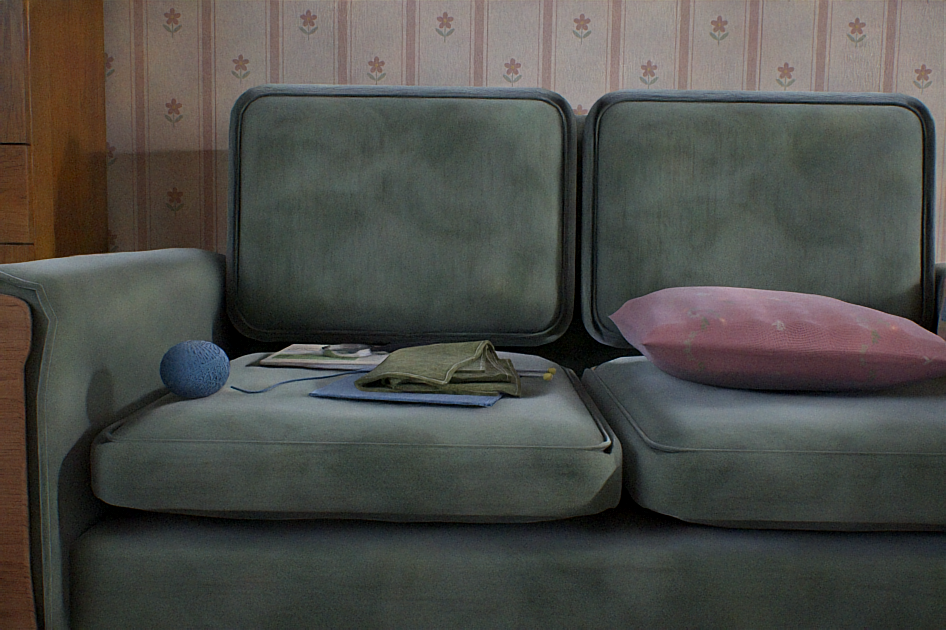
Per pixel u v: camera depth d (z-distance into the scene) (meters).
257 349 1.681
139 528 1.061
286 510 1.002
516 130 1.534
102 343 1.084
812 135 1.534
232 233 1.572
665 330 1.105
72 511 1.028
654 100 1.574
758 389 1.269
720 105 1.559
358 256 1.530
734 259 1.533
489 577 1.011
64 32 1.628
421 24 1.810
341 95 1.578
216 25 1.814
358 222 1.534
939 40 1.802
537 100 1.578
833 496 0.988
